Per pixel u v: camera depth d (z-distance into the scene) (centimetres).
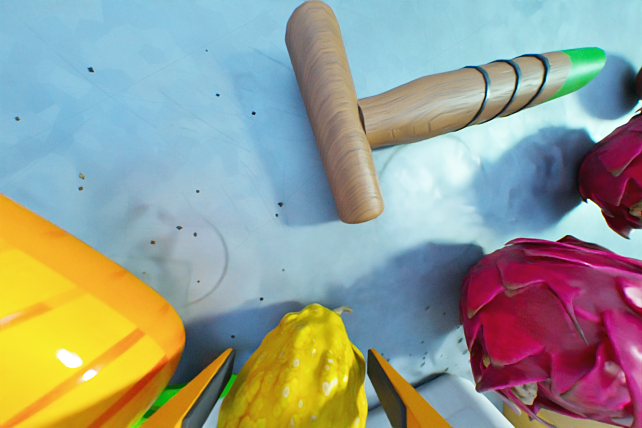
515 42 12.8
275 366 6.5
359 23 10.1
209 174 9.3
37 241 5.2
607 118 16.2
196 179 9.2
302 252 11.0
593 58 10.7
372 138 8.7
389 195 11.9
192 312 9.9
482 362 11.1
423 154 12.2
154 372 6.4
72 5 7.4
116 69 7.9
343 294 12.0
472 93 8.8
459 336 15.2
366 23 10.2
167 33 8.2
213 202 9.5
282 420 5.3
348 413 6.2
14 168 7.6
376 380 7.3
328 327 8.5
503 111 10.4
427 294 13.8
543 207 15.7
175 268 9.5
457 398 13.0
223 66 8.9
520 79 9.3
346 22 10.0
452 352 15.2
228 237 9.9
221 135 9.2
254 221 10.1
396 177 11.9
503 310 9.6
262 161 9.8
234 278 10.2
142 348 6.2
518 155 14.2
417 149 12.0
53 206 8.0
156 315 7.1
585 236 17.7
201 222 9.5
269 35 9.2
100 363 5.3
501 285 10.1
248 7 8.8
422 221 12.8
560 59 10.0
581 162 16.1
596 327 7.3
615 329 6.8
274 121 9.7
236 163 9.5
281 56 9.4
